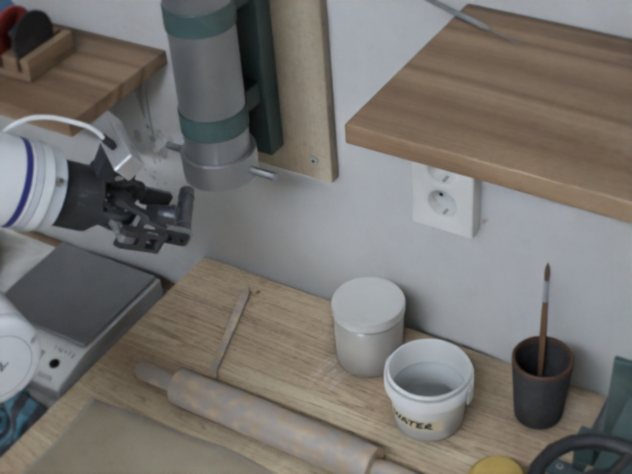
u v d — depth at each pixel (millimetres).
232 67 1296
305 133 1438
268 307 1603
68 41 1507
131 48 1520
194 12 1233
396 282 1536
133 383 1502
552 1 1161
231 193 1611
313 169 1468
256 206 1599
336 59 1364
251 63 1377
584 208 951
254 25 1339
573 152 983
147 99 1590
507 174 975
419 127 1029
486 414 1417
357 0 1295
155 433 1428
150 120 1609
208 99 1303
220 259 1714
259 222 1616
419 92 1077
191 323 1588
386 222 1480
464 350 1509
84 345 1615
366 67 1346
